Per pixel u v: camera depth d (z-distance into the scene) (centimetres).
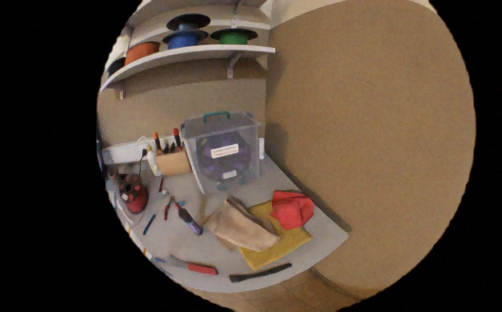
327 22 31.9
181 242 19.1
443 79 10.2
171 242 16.8
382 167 26.4
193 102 55.1
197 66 50.2
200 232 24.9
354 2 21.8
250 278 15.5
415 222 14.9
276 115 67.4
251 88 69.5
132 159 34.5
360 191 32.2
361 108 30.2
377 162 27.6
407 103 19.7
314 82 42.5
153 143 42.8
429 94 14.6
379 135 26.8
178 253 14.5
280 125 65.5
